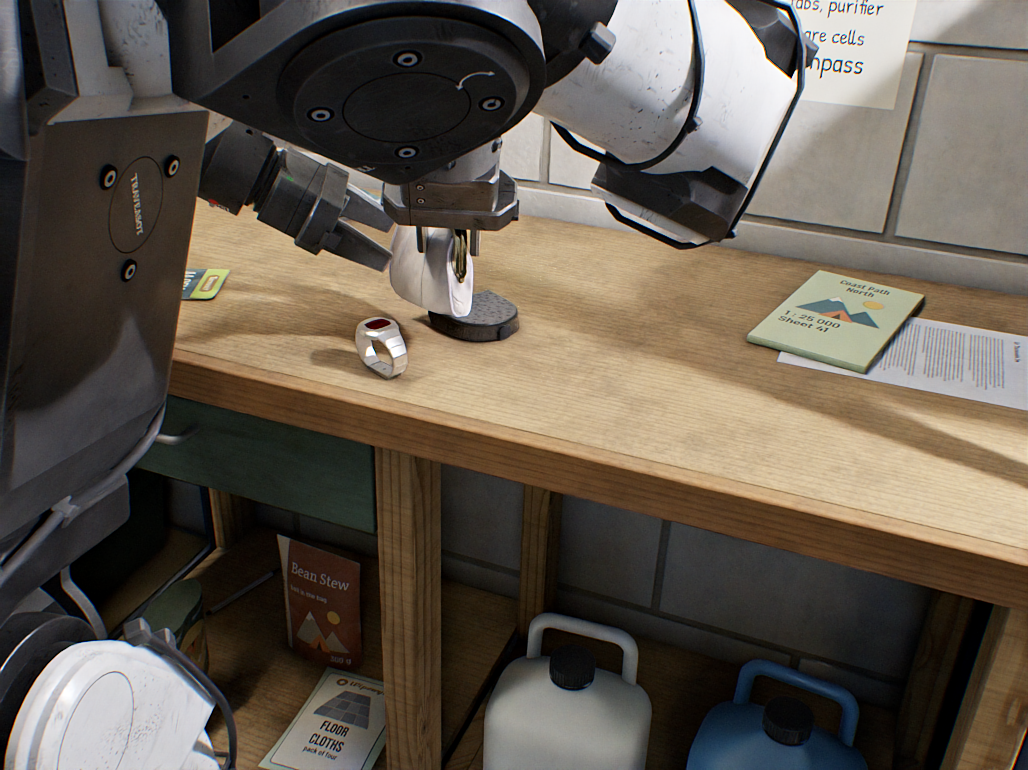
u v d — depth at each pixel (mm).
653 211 556
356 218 1041
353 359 1036
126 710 538
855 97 1208
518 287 1207
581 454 894
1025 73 1136
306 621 1576
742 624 1612
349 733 1445
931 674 1429
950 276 1260
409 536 1075
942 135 1194
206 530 1963
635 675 1268
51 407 409
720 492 855
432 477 1086
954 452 917
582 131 474
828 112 1229
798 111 1241
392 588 1119
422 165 396
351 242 959
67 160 369
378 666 1602
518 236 1354
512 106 352
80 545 516
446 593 1756
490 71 330
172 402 1119
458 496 1717
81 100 350
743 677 1226
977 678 925
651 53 437
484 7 310
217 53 332
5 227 356
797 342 1080
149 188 430
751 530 860
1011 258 1228
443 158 393
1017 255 1224
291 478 1103
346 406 968
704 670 1617
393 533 1082
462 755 1480
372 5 301
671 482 869
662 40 438
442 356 1048
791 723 1149
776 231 1316
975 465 899
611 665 1620
